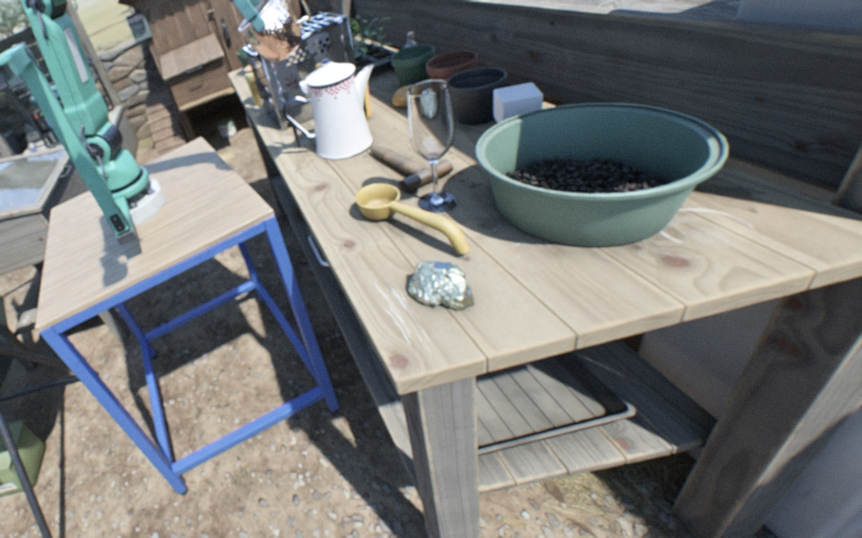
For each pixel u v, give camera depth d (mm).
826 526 687
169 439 1406
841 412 553
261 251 2046
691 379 837
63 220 1235
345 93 836
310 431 1258
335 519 1057
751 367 599
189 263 875
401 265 600
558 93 825
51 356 1984
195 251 864
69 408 1678
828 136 473
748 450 648
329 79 826
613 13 665
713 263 445
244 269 1983
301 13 2944
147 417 1508
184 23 2801
